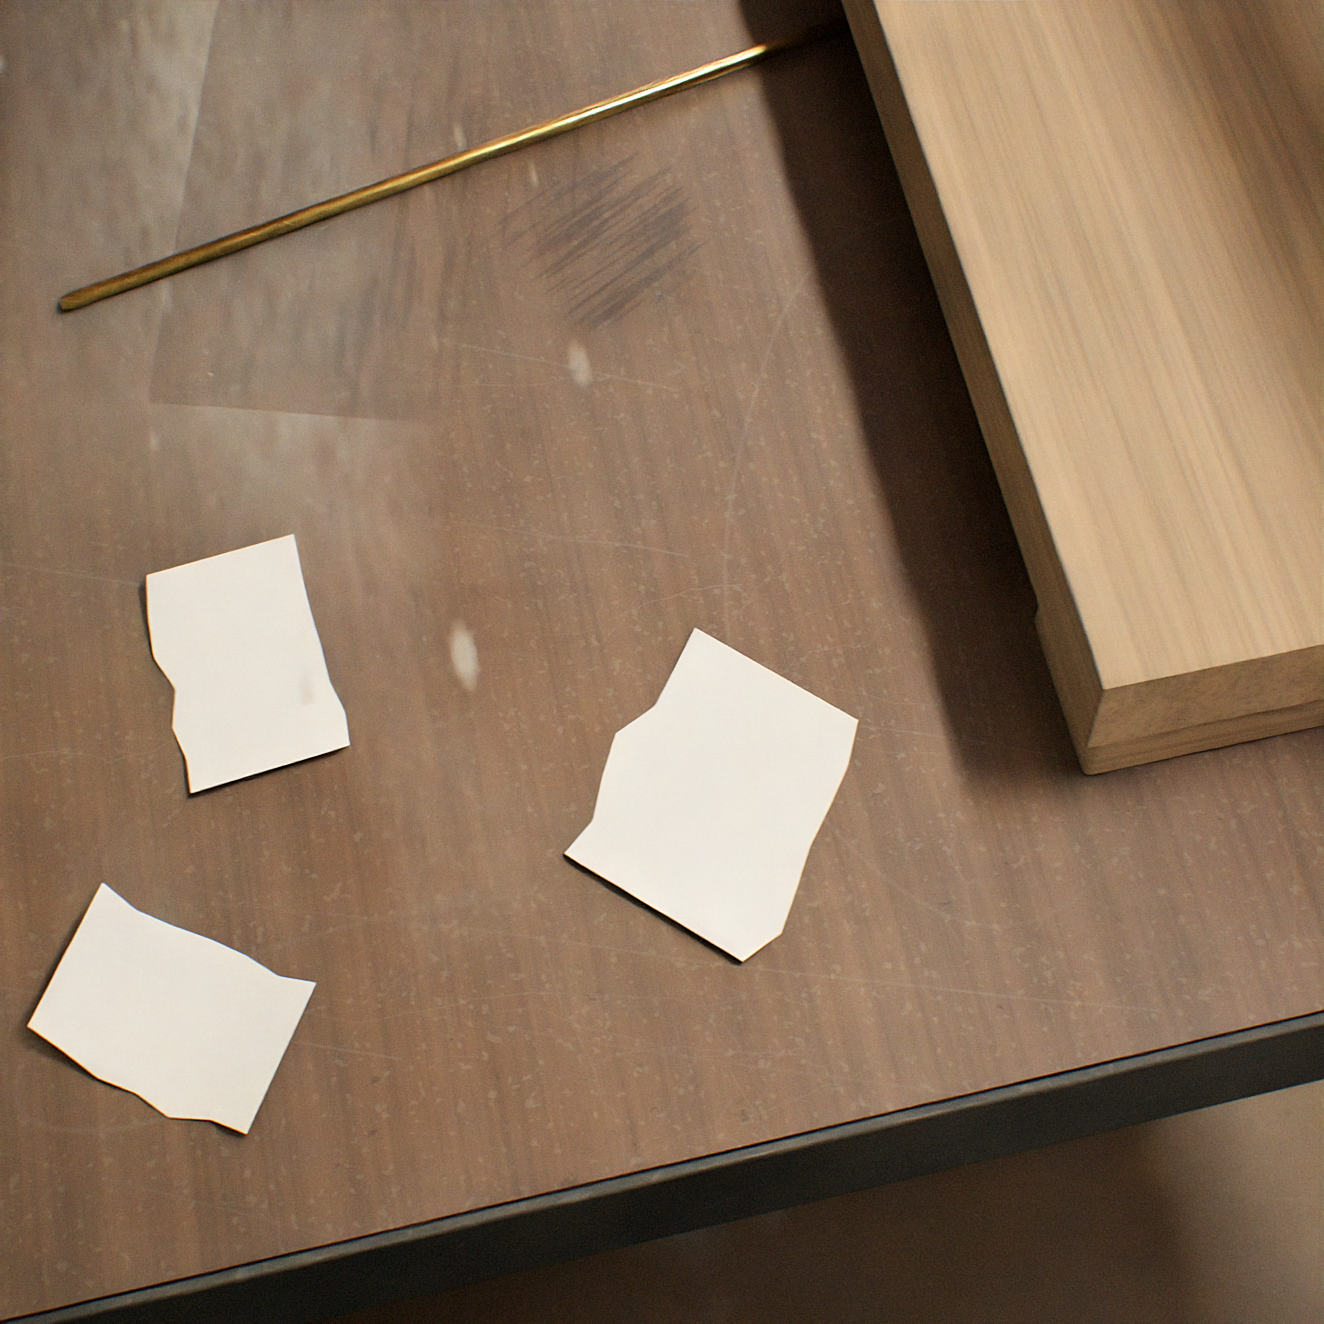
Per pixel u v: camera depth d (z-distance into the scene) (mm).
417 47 683
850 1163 543
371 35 684
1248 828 573
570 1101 532
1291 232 607
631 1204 530
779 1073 538
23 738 570
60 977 534
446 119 670
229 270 641
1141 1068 543
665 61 685
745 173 666
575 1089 534
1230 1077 560
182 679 579
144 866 555
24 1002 538
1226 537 561
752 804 570
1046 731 584
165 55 677
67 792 564
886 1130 534
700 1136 530
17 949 544
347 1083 532
